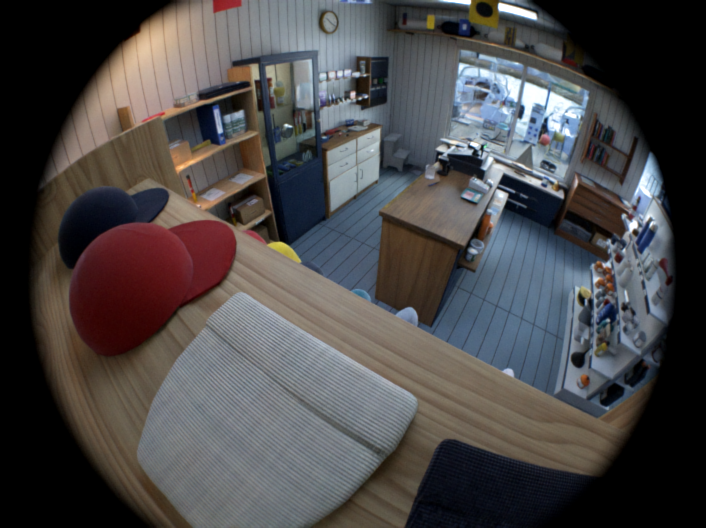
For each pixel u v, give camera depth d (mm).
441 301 2041
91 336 218
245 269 340
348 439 187
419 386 238
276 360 227
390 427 188
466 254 1802
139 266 247
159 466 154
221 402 200
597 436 176
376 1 2550
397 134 4258
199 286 311
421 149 4284
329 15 2182
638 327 1226
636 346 1122
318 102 2345
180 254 302
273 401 205
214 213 2408
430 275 1955
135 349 251
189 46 1397
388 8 2786
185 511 133
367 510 163
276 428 190
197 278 320
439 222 1783
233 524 133
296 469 168
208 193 2122
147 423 179
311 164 2686
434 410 221
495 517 132
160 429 177
